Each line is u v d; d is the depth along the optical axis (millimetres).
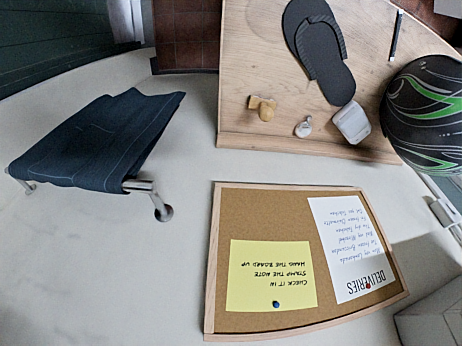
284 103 341
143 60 794
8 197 195
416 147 205
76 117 302
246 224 241
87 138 237
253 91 323
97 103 368
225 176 326
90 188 183
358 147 425
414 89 188
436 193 319
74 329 103
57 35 312
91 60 495
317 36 222
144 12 695
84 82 415
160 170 323
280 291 171
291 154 396
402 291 148
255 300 162
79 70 375
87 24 419
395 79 242
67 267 155
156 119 299
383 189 333
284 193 289
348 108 314
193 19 775
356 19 186
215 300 160
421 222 256
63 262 158
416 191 336
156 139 305
